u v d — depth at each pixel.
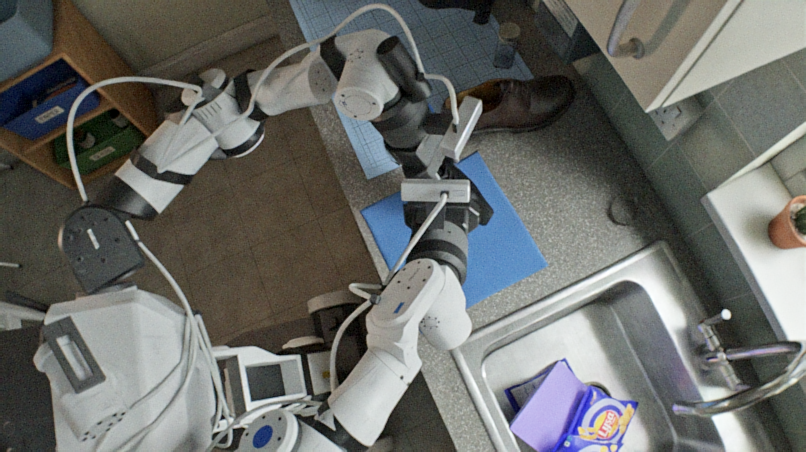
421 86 0.633
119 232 0.605
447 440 1.664
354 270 1.877
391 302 0.565
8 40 1.245
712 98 0.706
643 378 1.012
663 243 0.931
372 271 1.873
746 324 0.829
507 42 0.984
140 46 1.950
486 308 0.911
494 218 0.966
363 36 0.631
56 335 0.441
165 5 1.827
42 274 1.923
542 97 0.961
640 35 0.384
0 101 1.571
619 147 1.006
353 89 0.585
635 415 0.988
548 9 0.907
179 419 0.566
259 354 1.024
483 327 0.896
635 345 1.020
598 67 0.983
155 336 0.585
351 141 1.032
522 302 0.911
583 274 0.923
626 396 1.002
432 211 0.591
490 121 0.968
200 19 1.982
